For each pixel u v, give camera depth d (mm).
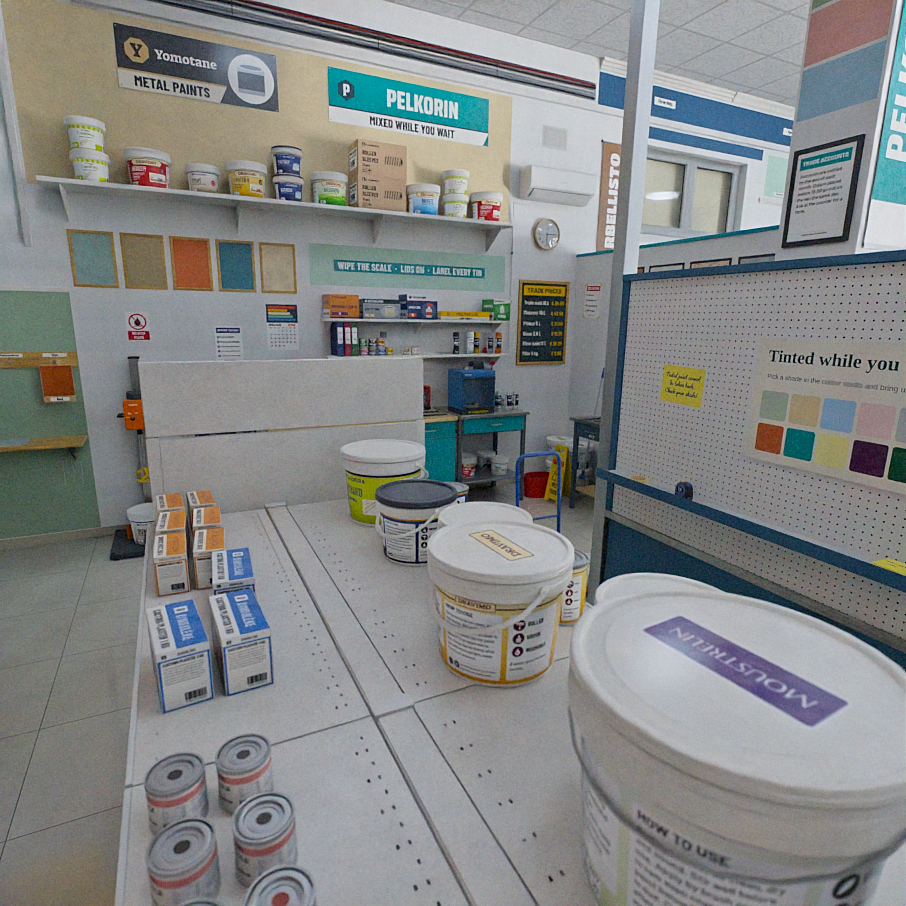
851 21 3189
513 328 5890
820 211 3413
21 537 4380
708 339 2171
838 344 1747
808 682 498
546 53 5412
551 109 5556
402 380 1823
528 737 777
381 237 5100
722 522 2051
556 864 596
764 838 398
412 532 1258
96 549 4365
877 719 453
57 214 4062
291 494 1734
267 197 4629
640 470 2553
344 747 754
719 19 4916
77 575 3926
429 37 4916
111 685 2767
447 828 631
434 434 5091
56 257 4112
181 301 4518
